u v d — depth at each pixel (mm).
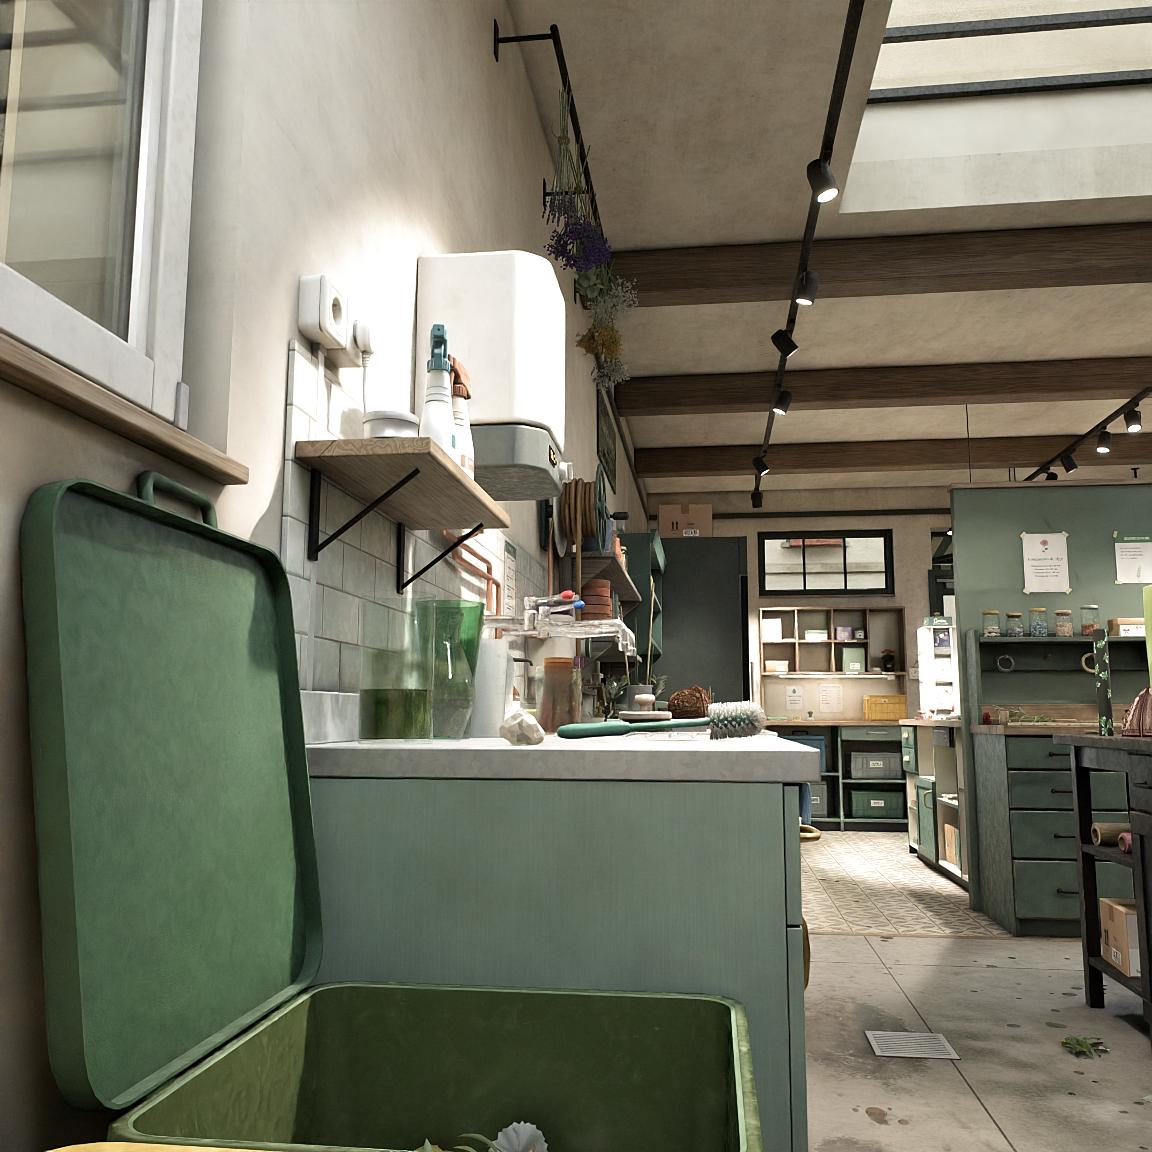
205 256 1231
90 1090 759
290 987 1142
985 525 5245
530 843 1246
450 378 1757
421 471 1438
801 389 6161
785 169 3914
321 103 1509
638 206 4200
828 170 3339
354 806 1280
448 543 2171
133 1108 808
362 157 1688
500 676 2302
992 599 5191
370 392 1710
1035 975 3769
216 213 1236
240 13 1269
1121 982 3100
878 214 4263
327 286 1412
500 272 1977
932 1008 3340
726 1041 1102
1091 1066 2788
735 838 1215
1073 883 4403
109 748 880
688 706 4104
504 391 1943
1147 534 5135
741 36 3149
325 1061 1158
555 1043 1145
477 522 1816
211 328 1217
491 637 2586
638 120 3594
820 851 7222
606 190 4073
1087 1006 3367
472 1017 1162
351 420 1587
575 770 1249
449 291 1985
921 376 6079
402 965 1246
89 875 825
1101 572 5141
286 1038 1075
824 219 4307
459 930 1243
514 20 3079
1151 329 5519
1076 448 7559
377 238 1759
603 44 3188
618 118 3582
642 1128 1118
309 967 1191
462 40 2414
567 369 4177
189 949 957
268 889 1137
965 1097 2559
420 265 2000
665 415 7118
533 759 1257
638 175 3960
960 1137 2316
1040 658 5089
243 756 1127
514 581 2893
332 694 1423
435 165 2151
